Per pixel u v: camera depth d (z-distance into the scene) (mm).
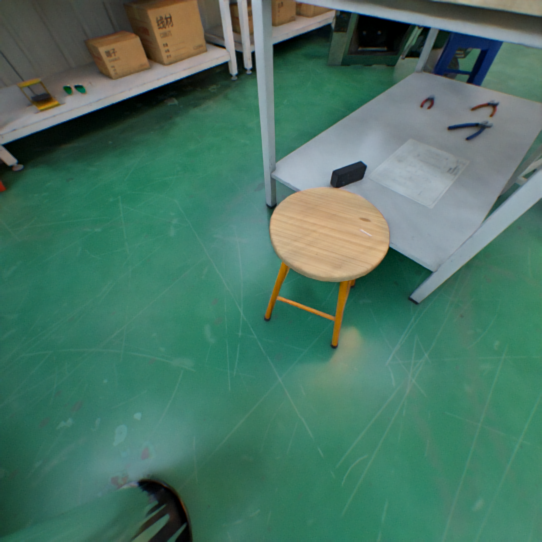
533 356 851
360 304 967
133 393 802
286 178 1059
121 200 1318
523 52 2460
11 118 1431
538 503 647
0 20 1540
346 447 717
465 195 986
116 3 1867
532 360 844
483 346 872
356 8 514
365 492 663
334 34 2022
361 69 2270
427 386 803
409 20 470
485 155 1134
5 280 1048
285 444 723
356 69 2271
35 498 664
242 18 1920
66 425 755
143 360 859
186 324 930
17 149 1603
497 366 835
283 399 787
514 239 1139
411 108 1391
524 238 1141
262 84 802
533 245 1118
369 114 1359
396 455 705
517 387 798
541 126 1268
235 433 739
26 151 1589
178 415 766
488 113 1350
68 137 1677
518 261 1071
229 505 652
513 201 535
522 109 1370
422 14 453
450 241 857
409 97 1467
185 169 1463
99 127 1746
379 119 1328
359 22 2211
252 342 889
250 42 2131
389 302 970
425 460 698
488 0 376
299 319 936
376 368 836
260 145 1595
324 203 640
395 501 652
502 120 1306
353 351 868
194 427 749
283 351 871
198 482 678
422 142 1200
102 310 966
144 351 876
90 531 400
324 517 637
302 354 864
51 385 818
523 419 750
